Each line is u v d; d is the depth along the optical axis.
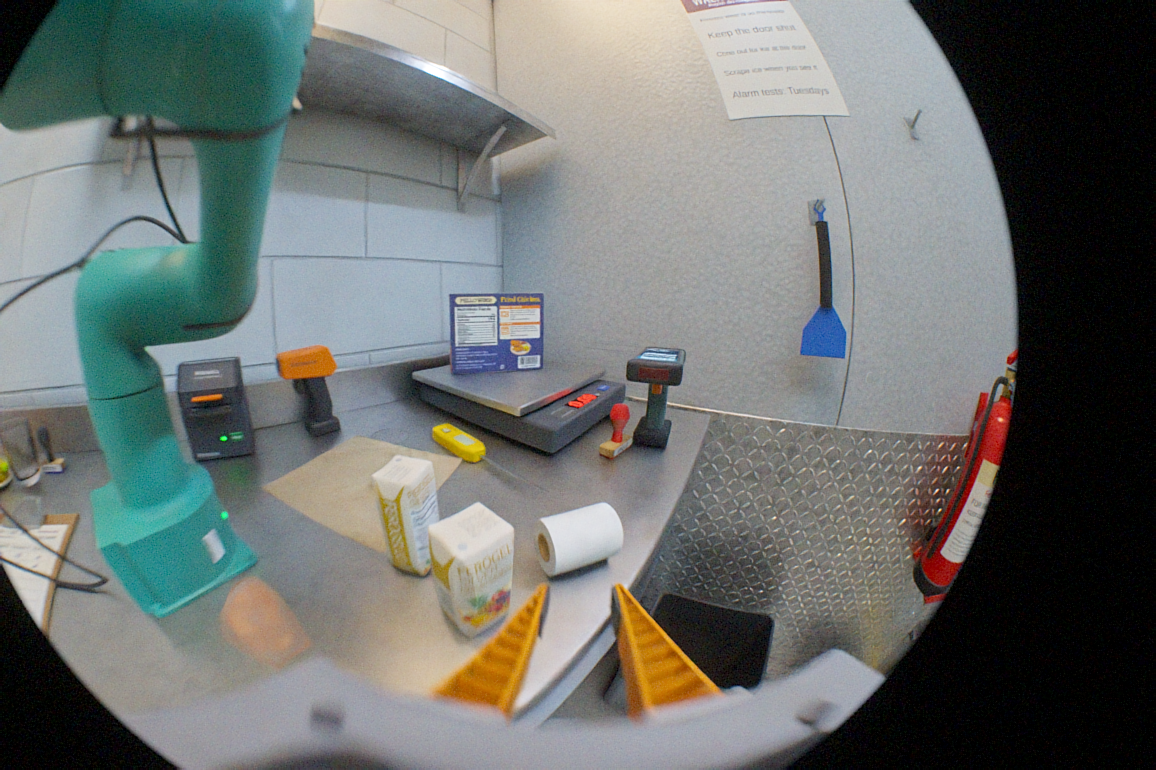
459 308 0.611
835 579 0.184
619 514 0.269
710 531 0.477
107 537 0.061
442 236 0.756
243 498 0.260
